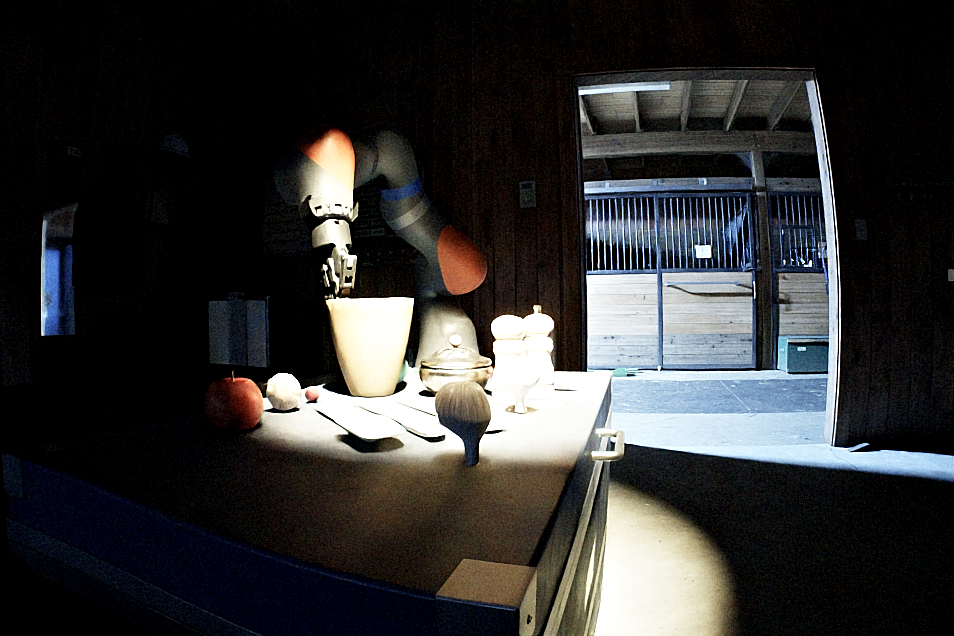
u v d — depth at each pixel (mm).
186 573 273
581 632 579
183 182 3131
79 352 2378
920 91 2012
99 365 2466
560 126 2690
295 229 3304
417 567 244
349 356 768
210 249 3347
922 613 873
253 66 3498
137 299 2811
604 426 824
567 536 372
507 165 2814
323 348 3246
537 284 2773
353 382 782
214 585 265
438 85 2952
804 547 1250
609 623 1033
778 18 2251
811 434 2517
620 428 3083
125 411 702
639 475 2147
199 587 270
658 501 1812
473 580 229
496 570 239
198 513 289
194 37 3032
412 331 3024
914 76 2019
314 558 247
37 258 1711
